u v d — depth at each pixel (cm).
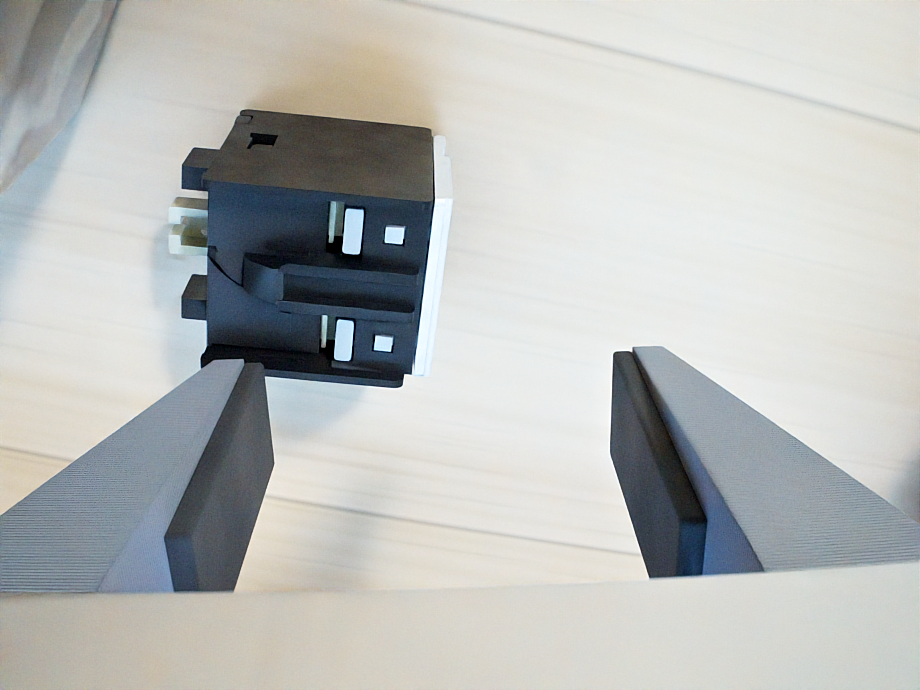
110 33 13.8
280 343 13.3
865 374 17.0
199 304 13.5
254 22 13.8
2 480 17.4
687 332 16.5
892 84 14.6
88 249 15.3
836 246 15.8
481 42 14.1
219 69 14.1
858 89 14.6
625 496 9.3
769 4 13.9
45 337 16.1
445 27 13.9
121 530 6.3
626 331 16.4
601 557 18.8
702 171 15.1
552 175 15.1
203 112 14.4
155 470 7.2
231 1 13.6
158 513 6.8
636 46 14.2
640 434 8.5
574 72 14.3
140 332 16.1
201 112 14.4
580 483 17.9
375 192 12.0
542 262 15.8
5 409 16.7
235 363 9.7
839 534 6.0
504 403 17.0
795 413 17.4
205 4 13.6
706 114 14.7
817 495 6.5
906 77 14.5
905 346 16.8
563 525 18.4
